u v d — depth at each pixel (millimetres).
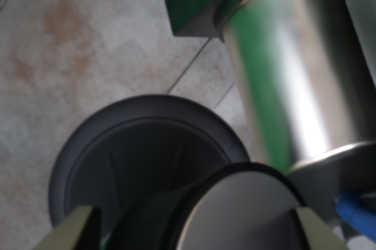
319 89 232
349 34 241
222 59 342
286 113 234
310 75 234
